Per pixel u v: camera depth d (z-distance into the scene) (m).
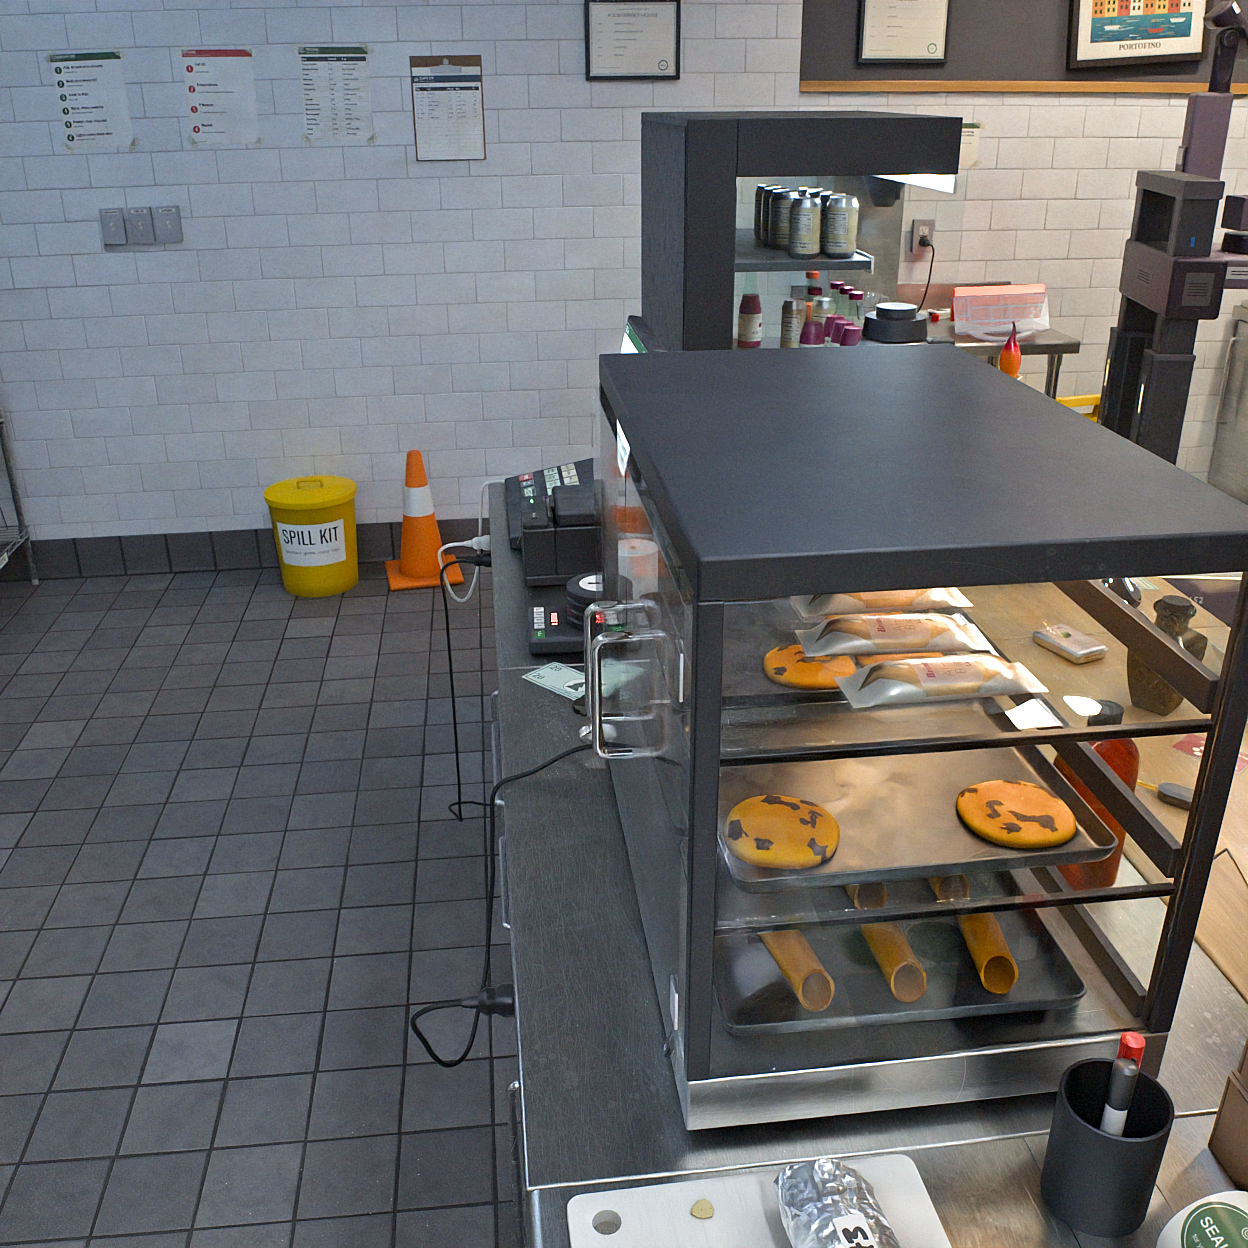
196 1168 1.936
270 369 4.096
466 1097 2.075
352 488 4.085
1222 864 1.271
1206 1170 0.910
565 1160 0.931
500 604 1.933
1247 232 3.424
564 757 1.493
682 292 2.468
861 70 3.911
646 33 3.783
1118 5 3.886
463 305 4.081
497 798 1.928
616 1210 0.873
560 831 1.346
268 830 2.831
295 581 4.103
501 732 1.554
